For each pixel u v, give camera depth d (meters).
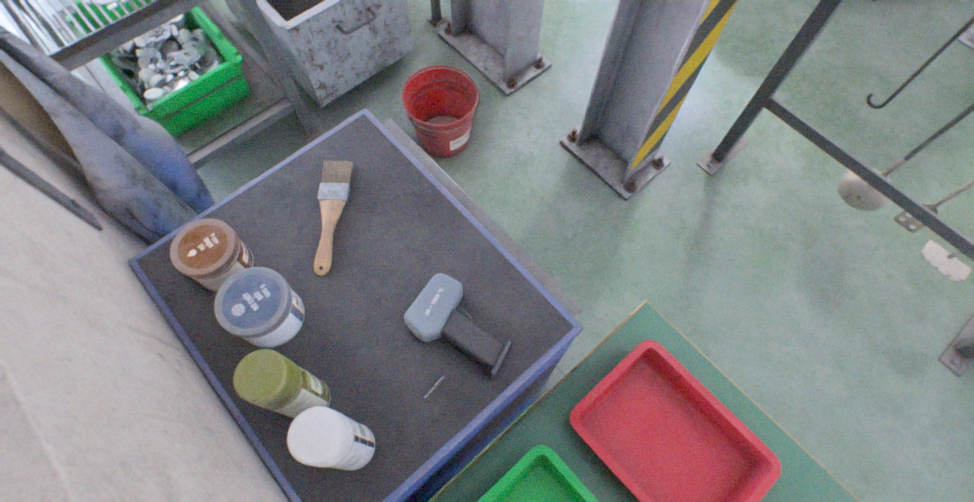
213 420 0.722
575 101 2.314
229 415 0.798
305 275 0.889
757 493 0.849
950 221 2.108
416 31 2.462
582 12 2.535
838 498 0.895
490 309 0.872
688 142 2.238
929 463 1.733
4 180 0.679
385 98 2.298
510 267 0.904
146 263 0.892
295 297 0.829
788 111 1.814
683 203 2.115
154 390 0.621
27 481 0.374
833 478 0.908
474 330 0.815
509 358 0.839
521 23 2.092
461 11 2.335
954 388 1.836
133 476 0.453
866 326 1.921
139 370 0.624
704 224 2.078
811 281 1.989
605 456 0.867
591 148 2.190
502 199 2.105
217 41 1.922
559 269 1.987
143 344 0.696
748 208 2.112
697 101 2.329
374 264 0.900
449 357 0.838
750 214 2.101
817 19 1.539
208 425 0.693
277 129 2.219
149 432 0.536
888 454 1.742
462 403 0.809
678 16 1.534
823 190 2.155
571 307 0.914
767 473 0.865
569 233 2.049
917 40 2.507
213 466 0.614
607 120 2.093
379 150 0.995
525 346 0.848
